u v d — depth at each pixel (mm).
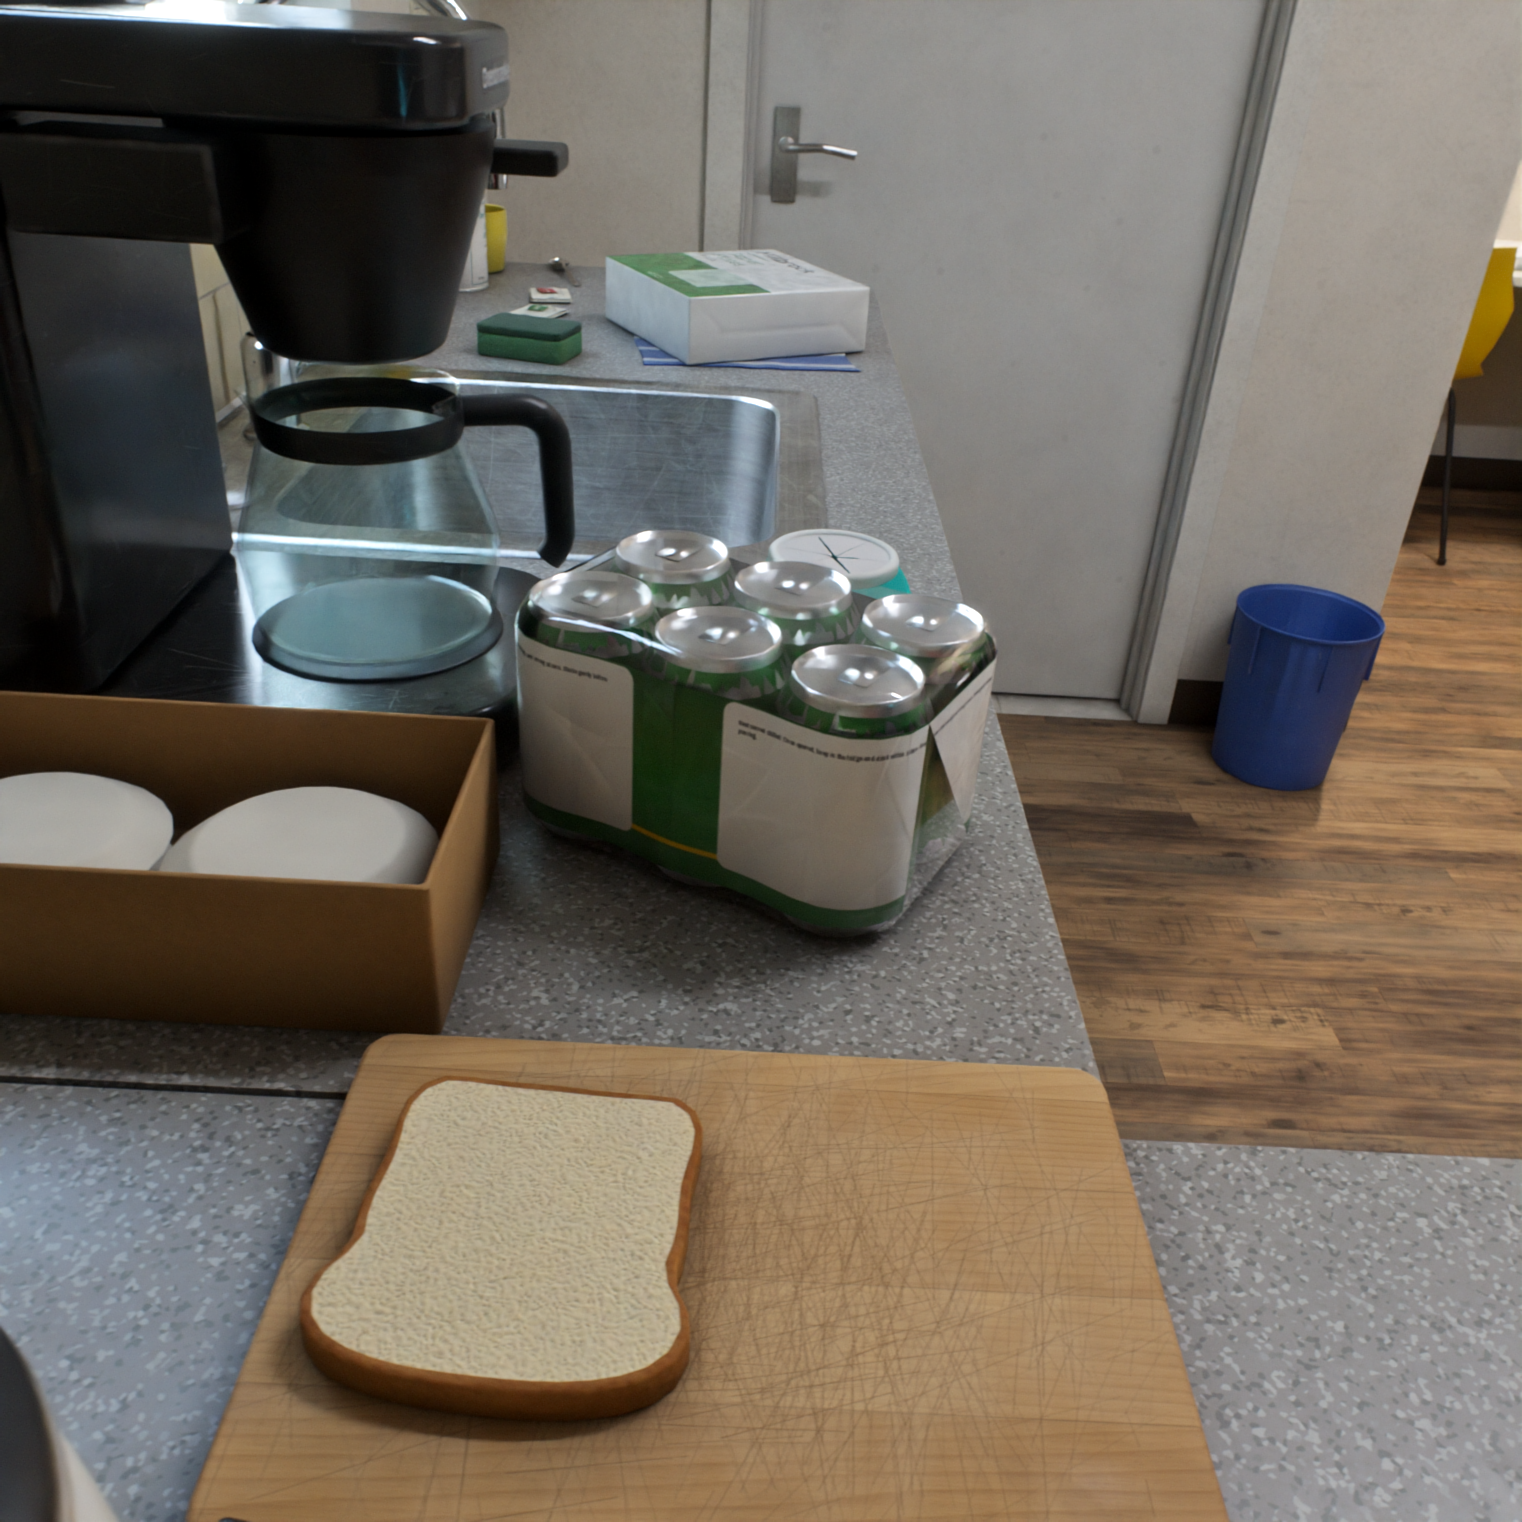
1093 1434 375
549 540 740
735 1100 478
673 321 1426
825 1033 538
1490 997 2049
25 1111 479
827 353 1492
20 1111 478
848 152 2254
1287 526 2553
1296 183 2254
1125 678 2795
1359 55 2159
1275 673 2440
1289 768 2523
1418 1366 421
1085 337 2459
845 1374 387
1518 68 2165
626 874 624
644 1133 445
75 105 523
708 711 560
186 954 505
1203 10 2198
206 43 513
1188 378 2491
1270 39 2191
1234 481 2511
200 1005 517
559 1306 386
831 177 2330
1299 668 2413
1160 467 2579
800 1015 546
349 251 586
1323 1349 425
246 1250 433
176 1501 363
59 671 638
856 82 2256
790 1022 542
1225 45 2223
